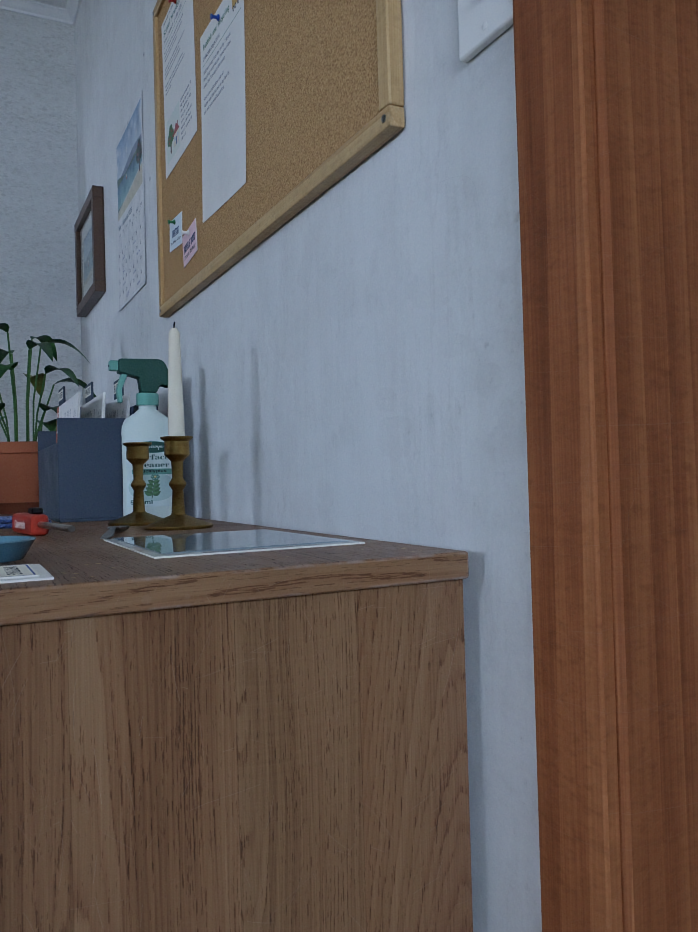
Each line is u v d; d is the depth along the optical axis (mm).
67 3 2504
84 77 2407
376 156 770
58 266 2533
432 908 603
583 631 510
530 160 544
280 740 551
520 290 579
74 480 1273
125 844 501
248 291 1108
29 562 620
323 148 851
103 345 2181
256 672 544
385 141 745
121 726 502
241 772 537
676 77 535
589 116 506
